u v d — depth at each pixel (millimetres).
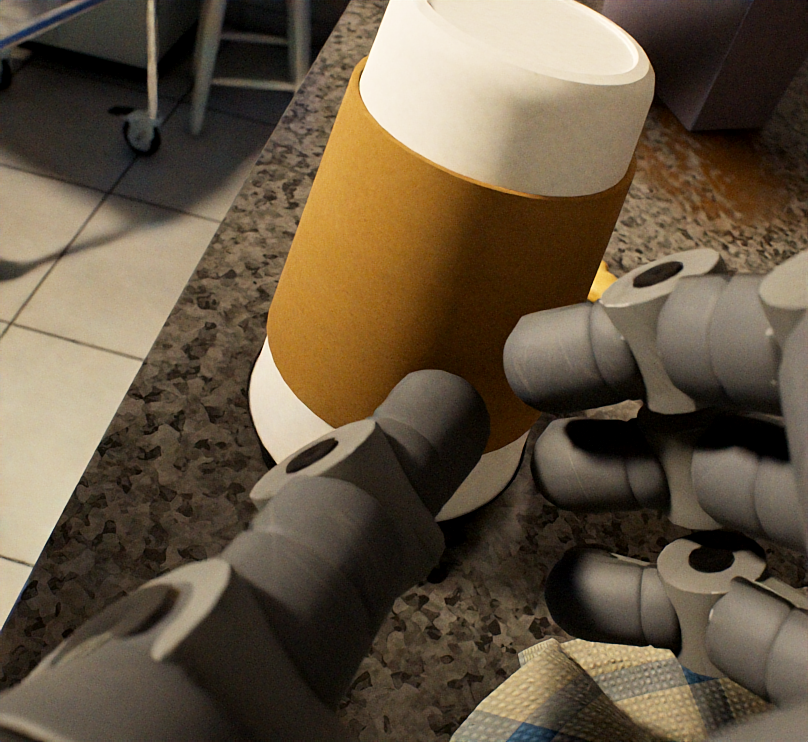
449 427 105
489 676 157
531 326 103
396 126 114
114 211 1551
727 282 80
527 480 193
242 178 1708
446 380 112
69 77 1840
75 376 1266
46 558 154
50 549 155
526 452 199
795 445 54
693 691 154
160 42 1827
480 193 111
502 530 181
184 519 166
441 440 103
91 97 1802
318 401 145
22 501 1100
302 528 78
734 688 153
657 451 104
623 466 107
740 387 77
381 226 120
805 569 192
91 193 1574
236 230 232
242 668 59
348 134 122
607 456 108
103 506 164
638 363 93
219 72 1989
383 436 96
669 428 101
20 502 1098
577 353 97
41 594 149
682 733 150
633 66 114
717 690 153
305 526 78
